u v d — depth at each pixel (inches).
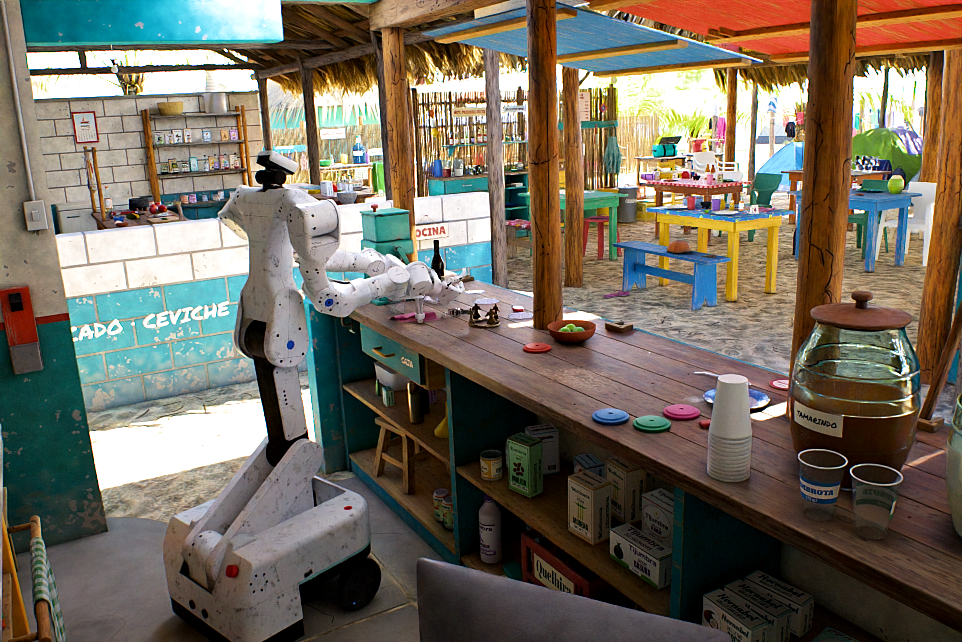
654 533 89.83
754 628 68.64
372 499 142.73
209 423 182.88
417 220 226.37
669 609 77.73
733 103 518.27
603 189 464.51
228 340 206.00
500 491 104.13
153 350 196.88
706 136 626.95
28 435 125.06
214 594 97.85
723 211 276.84
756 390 85.09
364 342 131.27
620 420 79.22
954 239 174.96
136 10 120.99
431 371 113.90
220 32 127.86
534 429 107.59
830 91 68.73
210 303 201.79
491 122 233.13
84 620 109.55
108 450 169.27
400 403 137.93
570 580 93.04
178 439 173.89
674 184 393.78
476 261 238.84
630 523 94.23
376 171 669.67
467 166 430.54
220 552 98.58
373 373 152.49
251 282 102.64
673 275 278.54
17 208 118.12
